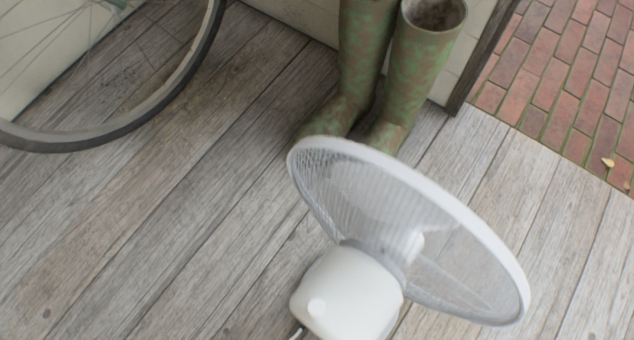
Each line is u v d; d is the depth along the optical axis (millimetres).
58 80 1019
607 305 748
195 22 1098
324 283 422
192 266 799
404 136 877
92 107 976
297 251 810
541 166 888
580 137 922
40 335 735
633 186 863
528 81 995
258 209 851
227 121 950
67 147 759
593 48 1049
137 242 821
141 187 877
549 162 893
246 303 766
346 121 860
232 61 1032
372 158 354
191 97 985
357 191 428
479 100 969
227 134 934
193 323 750
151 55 1047
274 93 985
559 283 771
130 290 778
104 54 1054
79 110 973
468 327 741
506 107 961
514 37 1065
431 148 911
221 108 967
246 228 833
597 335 723
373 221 475
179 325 748
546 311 748
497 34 688
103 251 813
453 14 649
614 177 874
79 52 1028
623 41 1065
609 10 1121
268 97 979
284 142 924
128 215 848
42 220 844
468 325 742
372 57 727
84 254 810
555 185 867
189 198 864
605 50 1048
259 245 816
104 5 655
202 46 963
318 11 949
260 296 772
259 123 947
